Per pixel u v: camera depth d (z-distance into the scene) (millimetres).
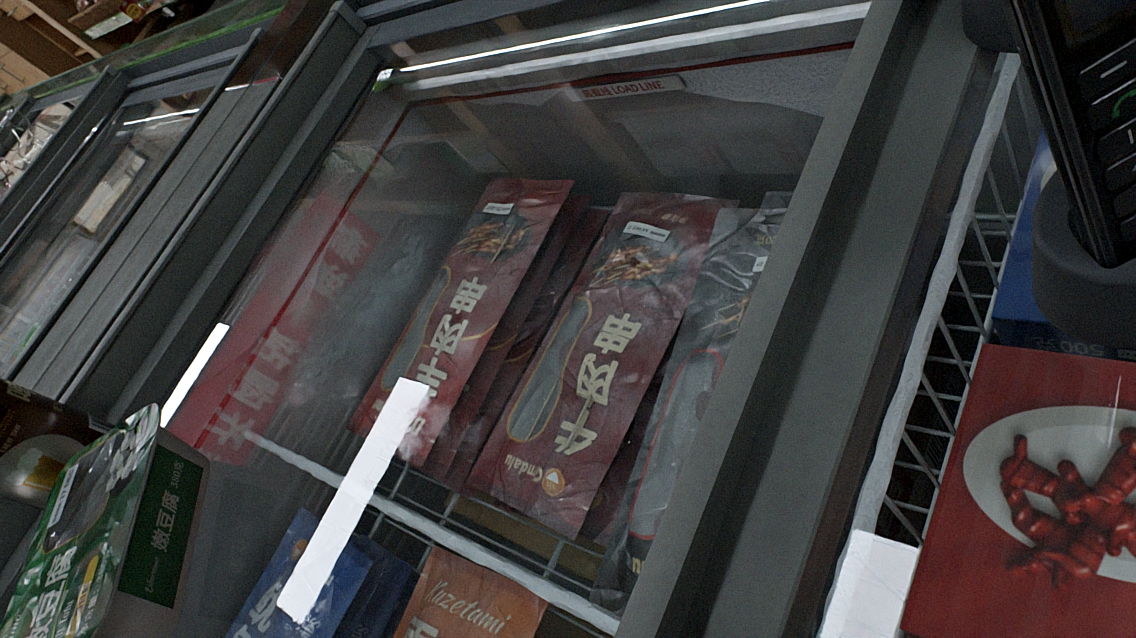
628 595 475
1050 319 204
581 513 549
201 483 457
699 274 560
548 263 718
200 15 3851
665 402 528
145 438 436
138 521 407
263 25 869
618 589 482
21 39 4813
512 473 602
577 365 606
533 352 727
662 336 590
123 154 1549
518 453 607
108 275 693
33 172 1156
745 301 524
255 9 929
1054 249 186
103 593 373
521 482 592
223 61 958
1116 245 175
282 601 609
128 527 394
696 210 637
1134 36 145
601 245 688
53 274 1503
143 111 1174
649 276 618
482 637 533
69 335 665
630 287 620
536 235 709
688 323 547
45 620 393
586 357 602
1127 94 152
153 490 424
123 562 390
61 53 4970
